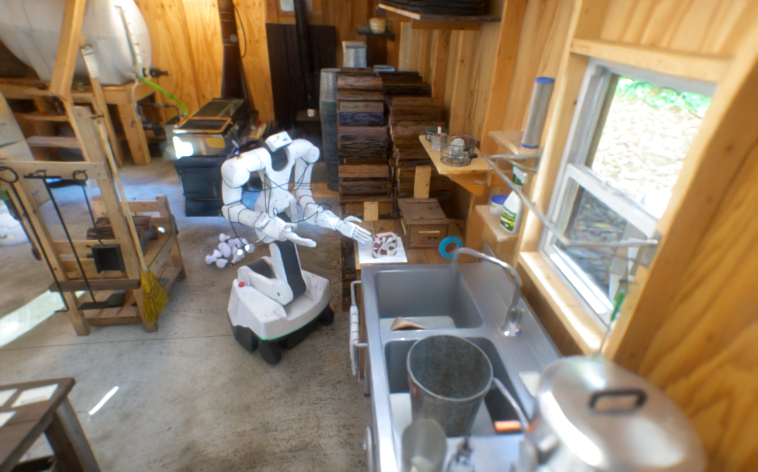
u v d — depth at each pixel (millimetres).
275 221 1983
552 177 1568
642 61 1034
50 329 2856
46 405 1535
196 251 3734
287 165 2250
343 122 3080
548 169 1550
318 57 5946
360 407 2384
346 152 2968
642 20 1160
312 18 5730
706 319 976
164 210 3053
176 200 4609
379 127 3039
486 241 2344
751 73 801
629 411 840
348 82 3167
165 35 5738
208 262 3531
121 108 5107
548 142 1497
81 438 1751
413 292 2080
